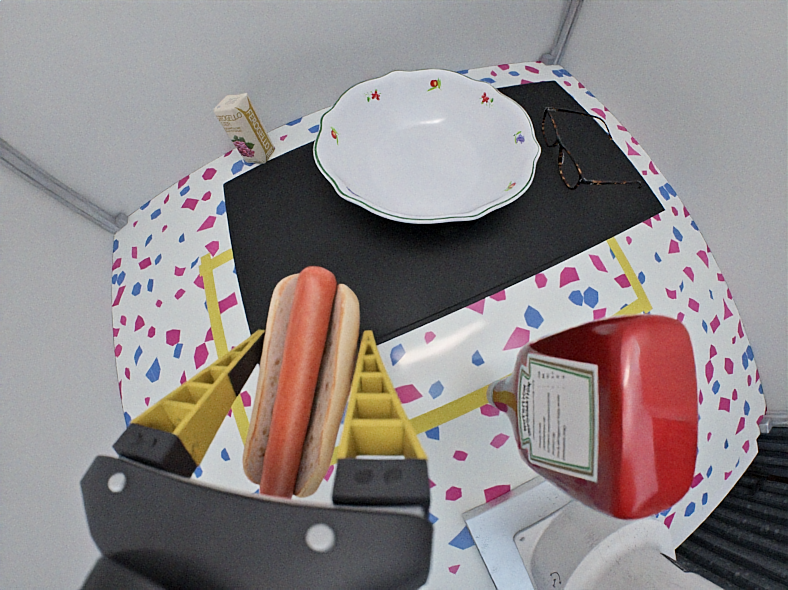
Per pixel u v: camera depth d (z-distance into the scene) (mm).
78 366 231
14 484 90
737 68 128
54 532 104
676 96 235
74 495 151
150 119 260
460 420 262
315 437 133
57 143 191
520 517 215
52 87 134
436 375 276
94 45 136
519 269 297
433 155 332
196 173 376
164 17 161
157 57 197
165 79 227
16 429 118
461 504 239
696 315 266
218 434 270
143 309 318
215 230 340
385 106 331
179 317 310
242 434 269
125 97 213
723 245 261
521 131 279
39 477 121
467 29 323
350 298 129
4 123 111
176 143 316
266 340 130
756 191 180
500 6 289
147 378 291
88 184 272
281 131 382
